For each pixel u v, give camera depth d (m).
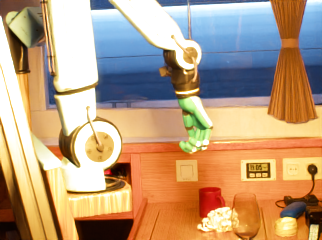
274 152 2.935
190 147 1.864
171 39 1.789
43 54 3.371
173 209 2.884
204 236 2.529
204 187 2.786
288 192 2.952
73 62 1.670
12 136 1.524
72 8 1.656
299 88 3.034
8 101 1.519
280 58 3.040
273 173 2.939
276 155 2.936
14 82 1.514
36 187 1.550
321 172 2.927
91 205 1.687
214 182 2.971
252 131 3.167
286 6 3.011
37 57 3.367
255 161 2.938
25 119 1.528
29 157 1.539
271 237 2.483
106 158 1.702
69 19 1.656
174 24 1.801
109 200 1.698
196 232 2.578
